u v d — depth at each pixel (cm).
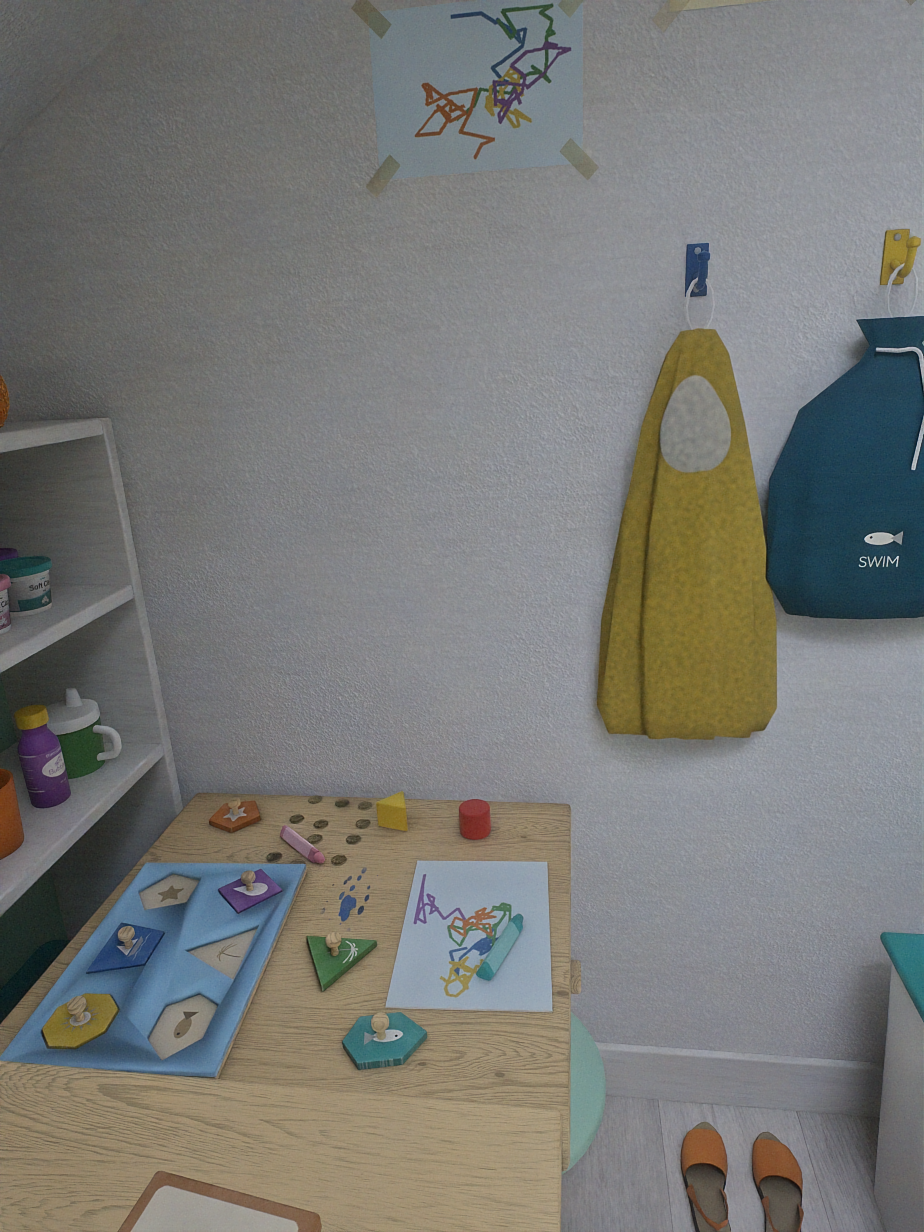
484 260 82.2
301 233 83.8
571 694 96.5
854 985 104.4
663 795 99.2
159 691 102.0
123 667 100.2
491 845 91.4
